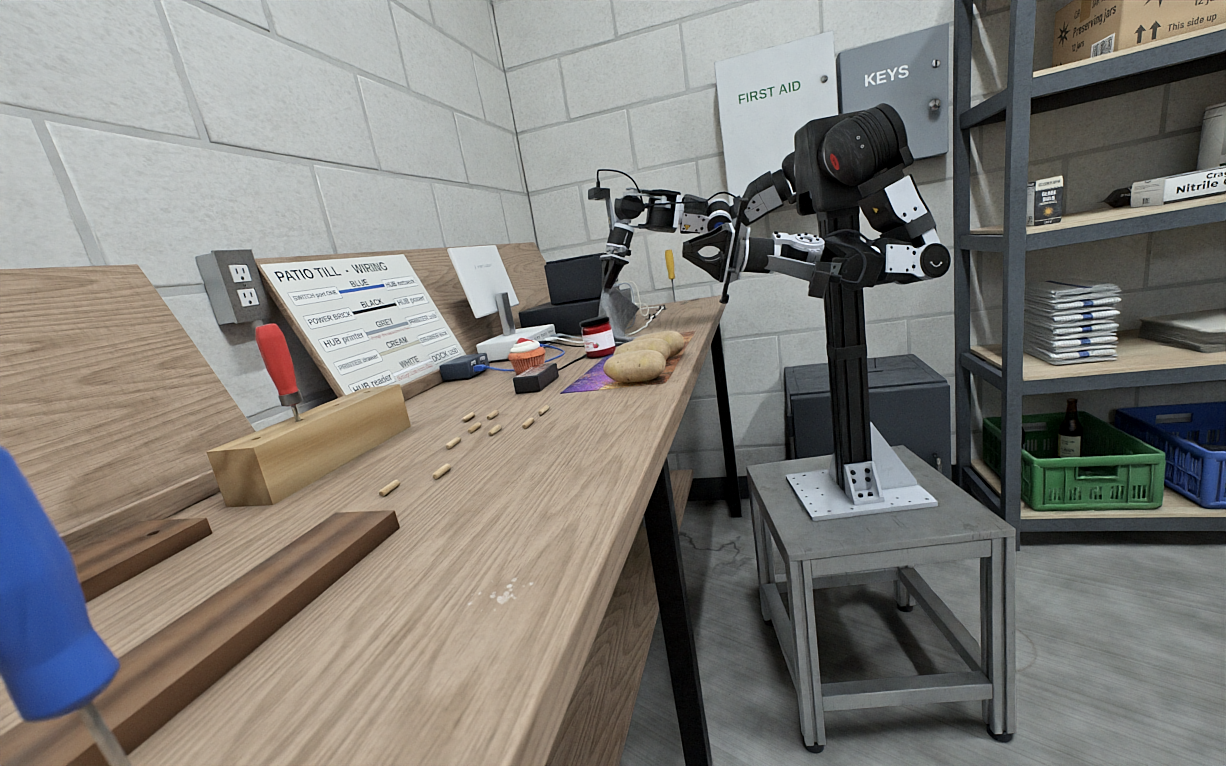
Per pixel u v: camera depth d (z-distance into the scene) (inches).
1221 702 45.23
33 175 27.46
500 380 44.58
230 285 34.60
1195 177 55.58
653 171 81.25
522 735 10.25
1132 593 57.43
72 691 7.52
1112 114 66.86
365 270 46.49
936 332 77.86
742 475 90.92
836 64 71.32
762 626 61.37
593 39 78.26
